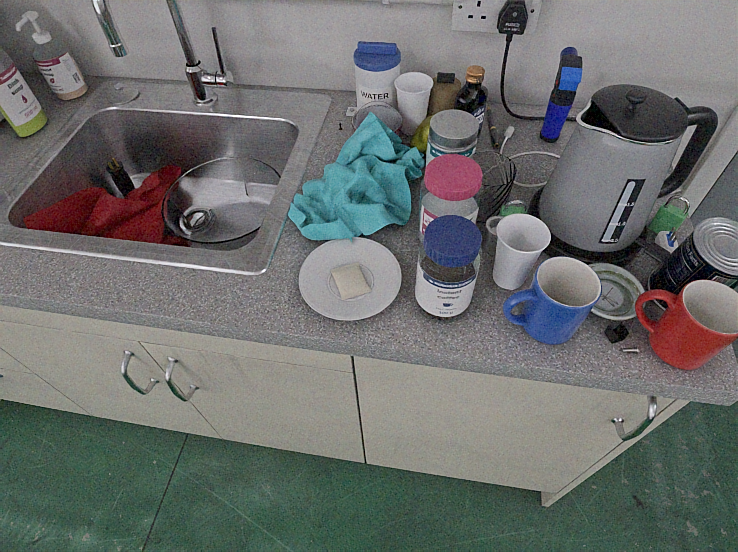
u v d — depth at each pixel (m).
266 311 0.673
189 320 0.668
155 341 0.847
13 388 1.274
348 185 0.738
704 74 0.857
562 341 0.618
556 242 0.706
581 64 0.772
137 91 1.019
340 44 0.932
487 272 0.704
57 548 1.283
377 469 1.393
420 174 0.771
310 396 0.934
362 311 0.649
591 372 0.602
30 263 0.740
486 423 0.895
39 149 0.918
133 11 0.945
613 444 0.877
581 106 0.950
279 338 0.665
